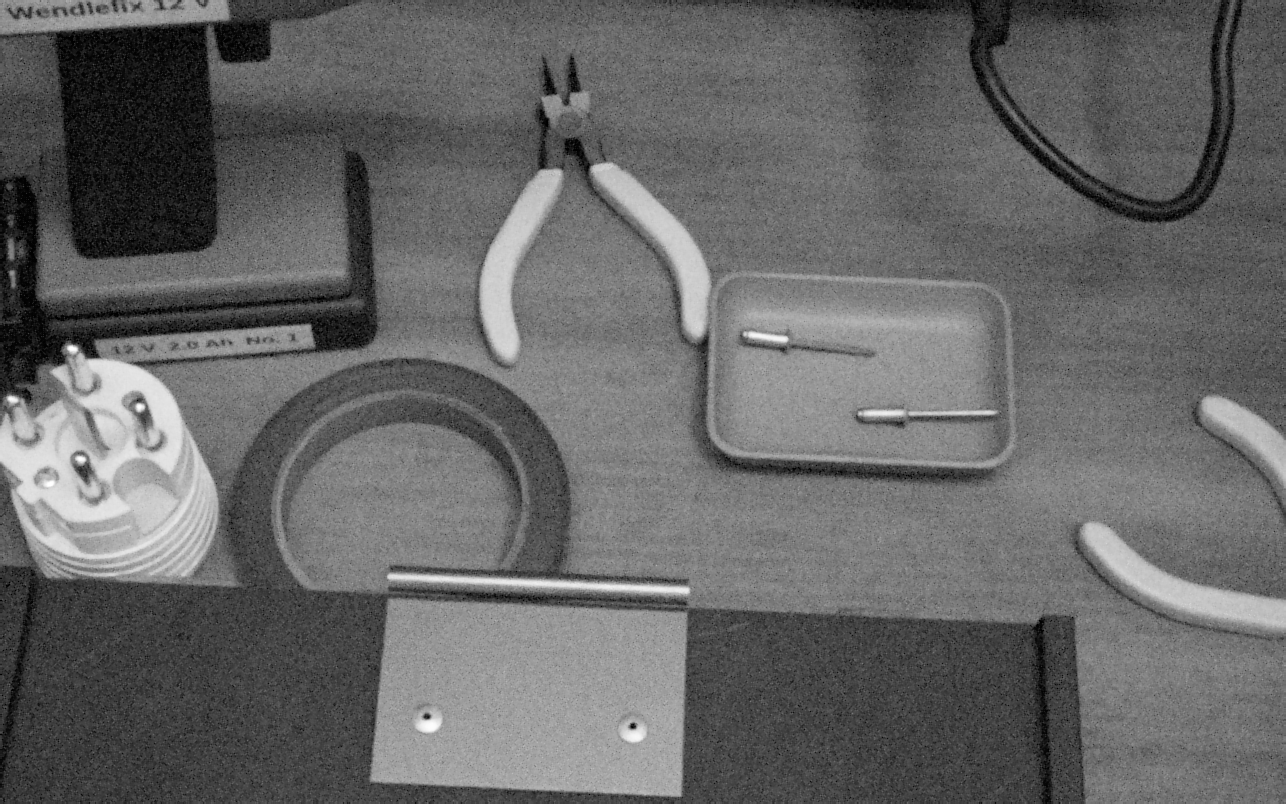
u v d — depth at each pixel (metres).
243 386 0.734
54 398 0.730
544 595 0.661
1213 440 0.733
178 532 0.677
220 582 0.669
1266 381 0.744
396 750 0.639
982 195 0.776
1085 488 0.723
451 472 0.721
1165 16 0.814
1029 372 0.743
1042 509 0.720
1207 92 0.799
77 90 0.626
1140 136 0.789
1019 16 0.813
